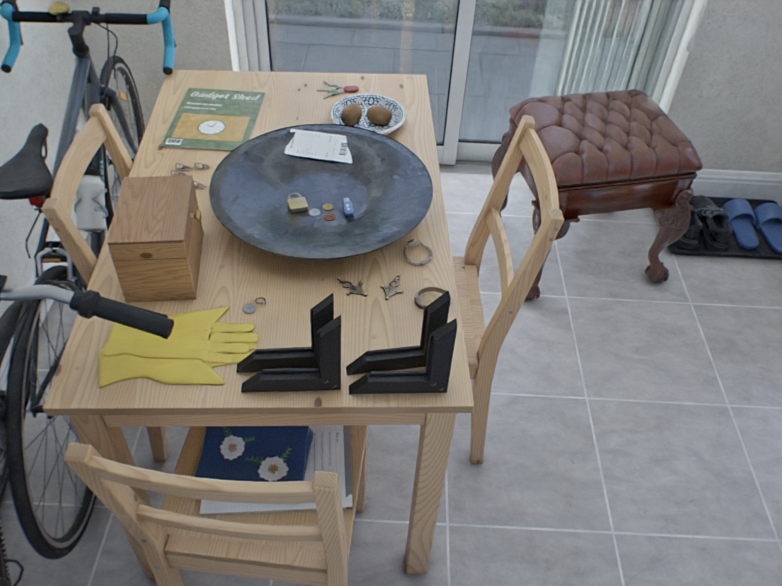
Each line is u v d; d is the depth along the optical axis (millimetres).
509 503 1941
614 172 2175
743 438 2123
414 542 1670
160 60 2596
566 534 1885
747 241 2722
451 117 2869
